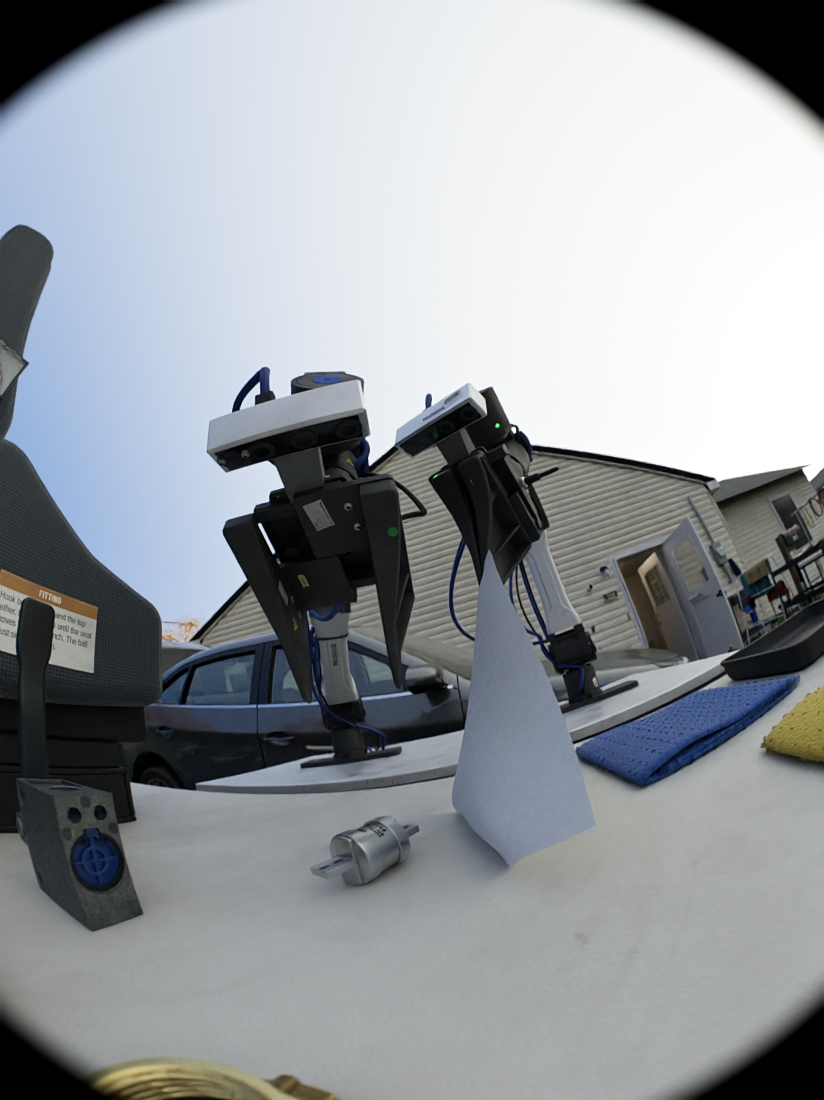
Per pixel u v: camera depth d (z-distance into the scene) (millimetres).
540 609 4615
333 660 558
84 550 226
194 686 2373
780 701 122
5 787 97
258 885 114
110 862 71
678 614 4240
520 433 377
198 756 1637
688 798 97
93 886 54
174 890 93
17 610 145
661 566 4495
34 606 120
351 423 168
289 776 484
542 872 94
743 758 97
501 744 147
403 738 1418
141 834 168
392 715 1467
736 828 57
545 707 136
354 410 163
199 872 120
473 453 284
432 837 166
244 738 1590
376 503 188
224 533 184
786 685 125
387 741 1431
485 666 199
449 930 70
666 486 4661
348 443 254
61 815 61
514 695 159
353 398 164
